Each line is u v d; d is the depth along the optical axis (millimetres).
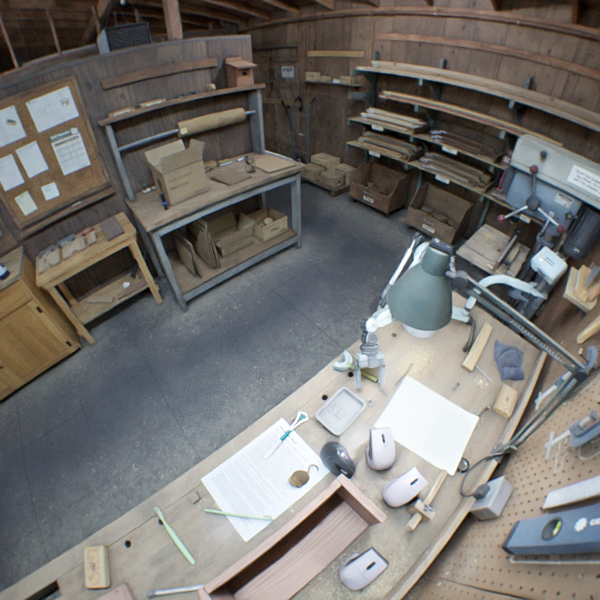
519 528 310
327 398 870
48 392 1739
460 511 567
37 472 1323
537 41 1388
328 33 2726
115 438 1554
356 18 2369
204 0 2458
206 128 1990
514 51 1560
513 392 801
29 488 1242
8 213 1395
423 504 582
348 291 2436
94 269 2123
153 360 1977
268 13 3037
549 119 1683
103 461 1442
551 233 1005
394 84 2604
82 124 1451
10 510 1120
